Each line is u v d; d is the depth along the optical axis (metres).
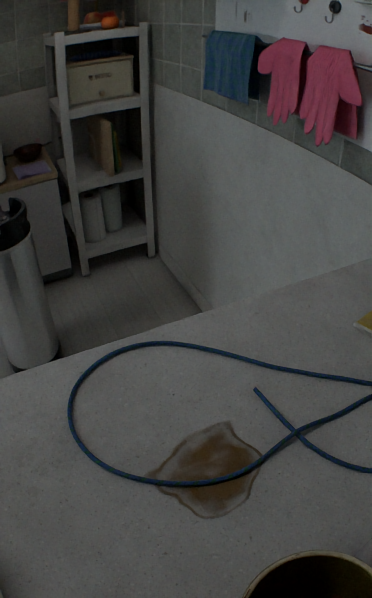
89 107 1.513
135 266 2.051
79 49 1.672
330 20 0.680
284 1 0.762
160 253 2.113
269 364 0.418
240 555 0.276
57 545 0.272
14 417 0.362
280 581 0.229
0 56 1.500
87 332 1.696
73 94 1.495
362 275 0.545
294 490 0.318
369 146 0.740
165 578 0.260
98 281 1.956
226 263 1.485
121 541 0.281
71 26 1.305
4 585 0.238
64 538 0.278
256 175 1.147
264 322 0.471
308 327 0.466
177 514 0.301
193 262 1.756
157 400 0.387
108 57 1.493
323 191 0.923
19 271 1.220
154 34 1.419
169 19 1.273
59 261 1.851
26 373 0.404
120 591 0.249
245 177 1.202
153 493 0.315
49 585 0.245
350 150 0.802
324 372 0.416
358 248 0.880
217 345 0.443
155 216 2.021
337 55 0.648
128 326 1.729
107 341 1.661
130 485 0.319
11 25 1.426
